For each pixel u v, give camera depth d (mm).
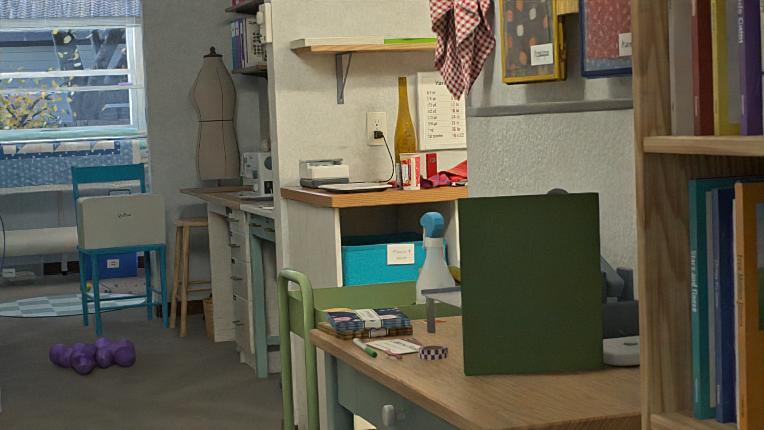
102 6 10041
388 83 4569
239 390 5548
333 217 3940
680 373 1588
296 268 4404
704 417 1538
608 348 1950
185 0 7623
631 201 2212
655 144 1526
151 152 7612
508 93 2666
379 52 4553
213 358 6309
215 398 5409
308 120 4488
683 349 1587
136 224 7267
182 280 6985
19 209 10059
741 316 1442
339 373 2308
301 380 4435
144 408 5272
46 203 10119
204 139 7376
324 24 4486
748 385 1443
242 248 5889
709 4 1494
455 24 2674
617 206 2260
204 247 7740
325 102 4503
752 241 1434
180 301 7704
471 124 2864
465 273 1886
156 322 7498
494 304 1891
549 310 1895
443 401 1740
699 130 1500
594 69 2197
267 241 5851
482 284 1888
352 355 2111
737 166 1596
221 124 7397
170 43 7610
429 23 4603
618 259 2268
